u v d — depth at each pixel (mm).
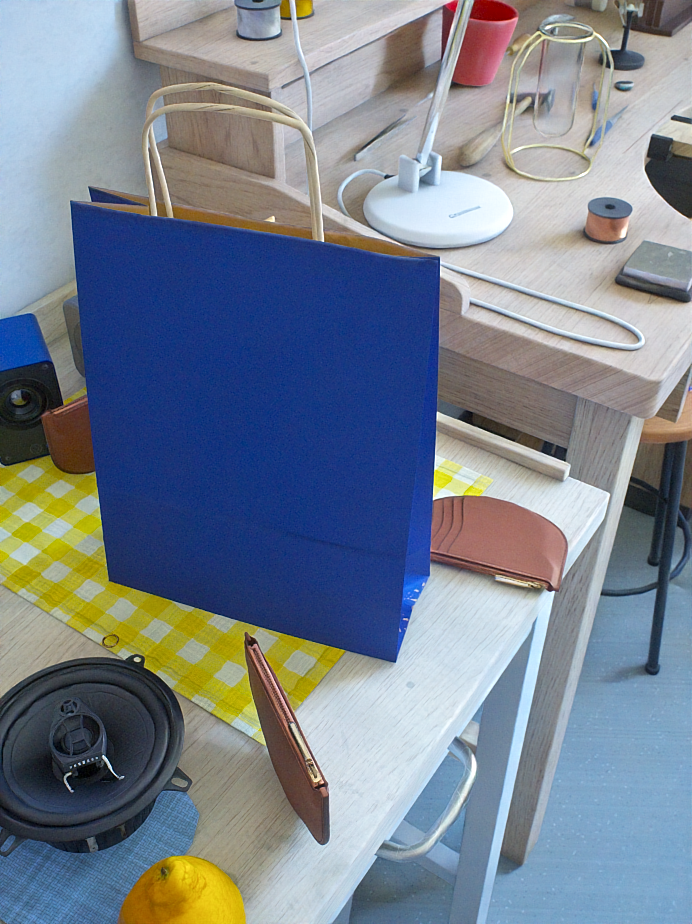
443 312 967
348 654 731
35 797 582
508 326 942
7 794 575
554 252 1051
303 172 1205
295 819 631
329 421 632
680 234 1081
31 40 910
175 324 630
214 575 736
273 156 1004
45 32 919
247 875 603
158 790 578
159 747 599
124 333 645
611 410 941
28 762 605
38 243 1007
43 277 1029
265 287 596
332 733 679
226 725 684
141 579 769
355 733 679
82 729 602
